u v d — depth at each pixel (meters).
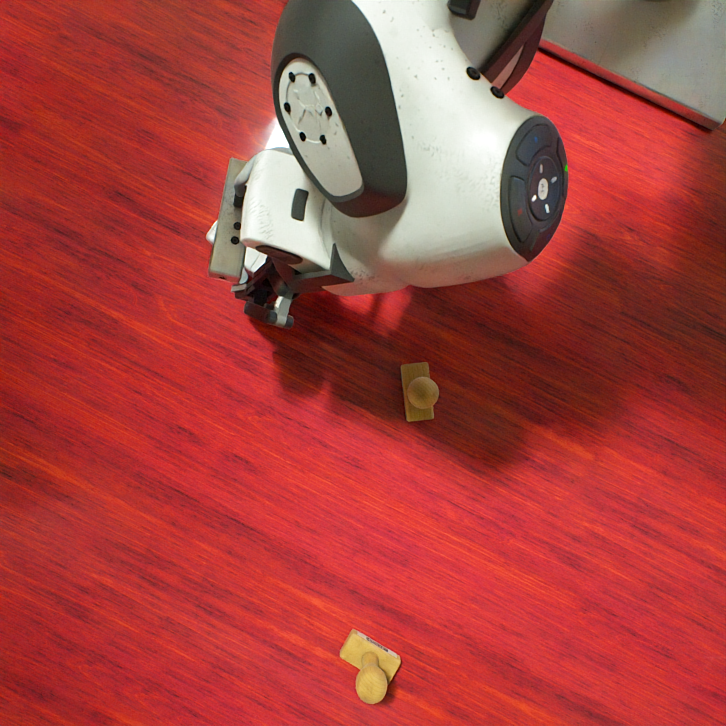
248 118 0.586
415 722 0.568
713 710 0.568
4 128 0.586
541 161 0.255
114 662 0.570
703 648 0.570
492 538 0.573
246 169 0.352
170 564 0.572
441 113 0.246
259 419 0.577
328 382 0.578
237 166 0.395
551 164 0.263
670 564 0.572
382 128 0.251
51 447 0.576
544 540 0.573
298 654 0.570
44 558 0.573
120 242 0.582
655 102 0.583
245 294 0.499
